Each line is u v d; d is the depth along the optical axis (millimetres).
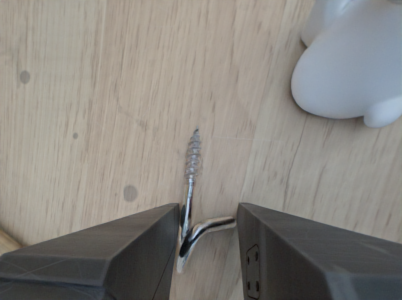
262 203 120
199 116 124
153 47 127
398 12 66
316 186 113
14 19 148
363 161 107
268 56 113
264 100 115
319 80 93
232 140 121
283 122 114
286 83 112
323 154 111
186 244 106
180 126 127
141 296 55
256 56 114
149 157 134
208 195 127
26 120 154
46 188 156
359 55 79
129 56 131
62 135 148
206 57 120
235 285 129
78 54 139
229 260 128
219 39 117
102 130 140
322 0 85
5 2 148
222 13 116
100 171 143
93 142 143
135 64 130
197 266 133
